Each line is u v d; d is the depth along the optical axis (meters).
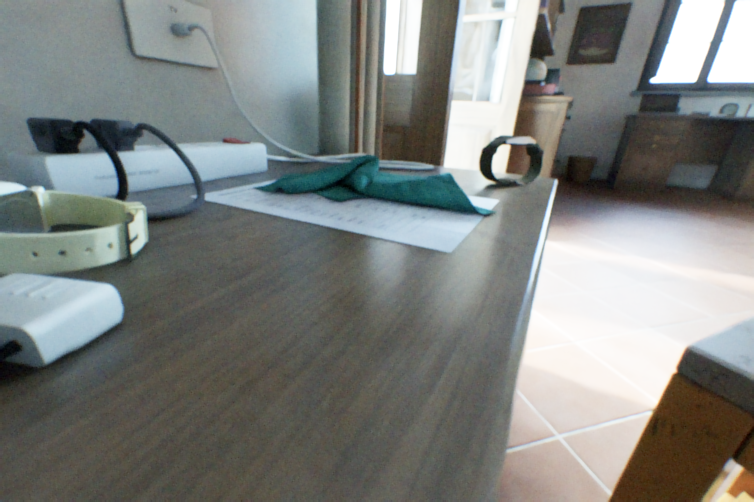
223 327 0.123
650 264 1.605
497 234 0.238
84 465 0.075
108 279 0.153
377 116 0.726
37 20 0.343
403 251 0.201
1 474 0.071
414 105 0.790
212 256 0.182
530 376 0.862
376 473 0.075
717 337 0.147
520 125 2.138
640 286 1.379
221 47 0.519
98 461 0.075
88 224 0.199
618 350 0.978
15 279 0.118
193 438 0.081
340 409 0.091
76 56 0.375
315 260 0.183
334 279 0.163
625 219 2.374
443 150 0.806
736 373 0.129
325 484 0.073
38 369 0.101
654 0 3.440
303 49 0.669
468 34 1.809
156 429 0.083
